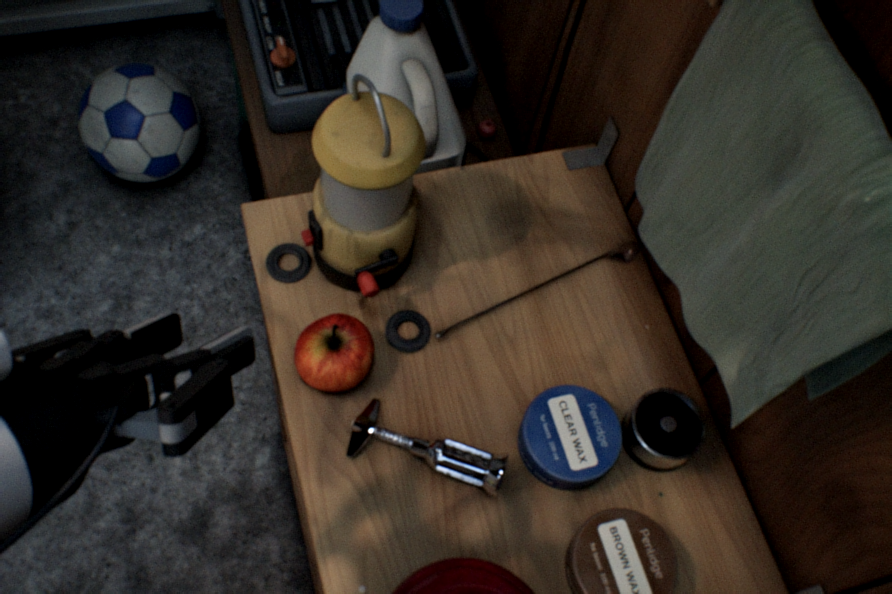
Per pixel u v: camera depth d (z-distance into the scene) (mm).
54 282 1613
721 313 635
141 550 1420
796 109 514
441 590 699
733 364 651
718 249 632
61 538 1414
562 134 1104
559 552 794
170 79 1613
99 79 1591
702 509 827
